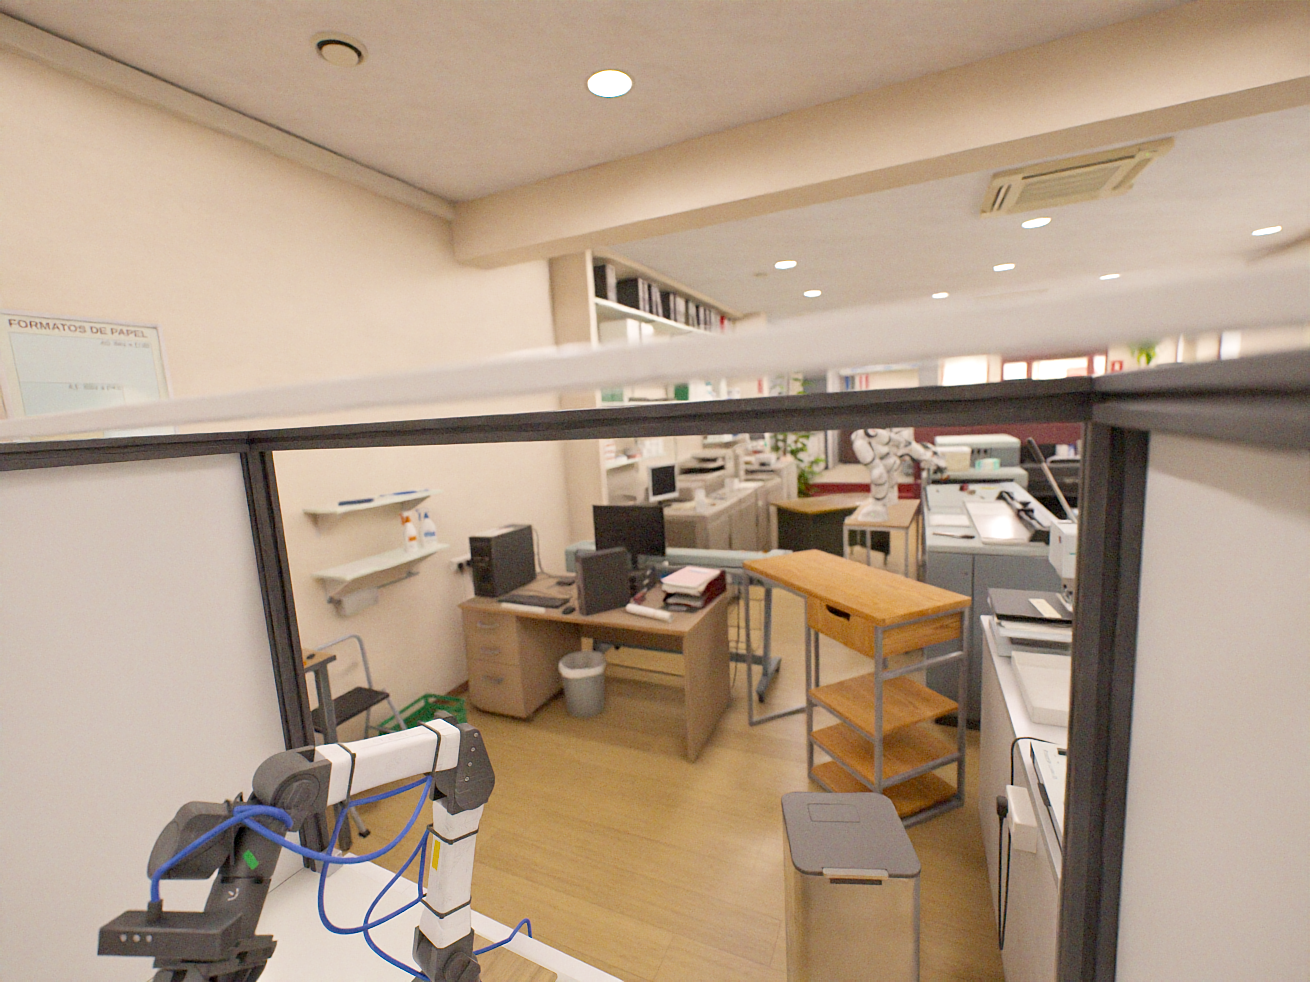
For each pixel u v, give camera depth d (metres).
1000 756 1.933
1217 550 0.355
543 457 4.789
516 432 0.780
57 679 0.877
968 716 3.140
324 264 3.008
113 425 0.420
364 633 3.241
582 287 4.764
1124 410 0.400
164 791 0.999
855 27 2.242
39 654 0.859
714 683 3.305
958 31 2.303
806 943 1.393
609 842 2.481
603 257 5.059
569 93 2.584
